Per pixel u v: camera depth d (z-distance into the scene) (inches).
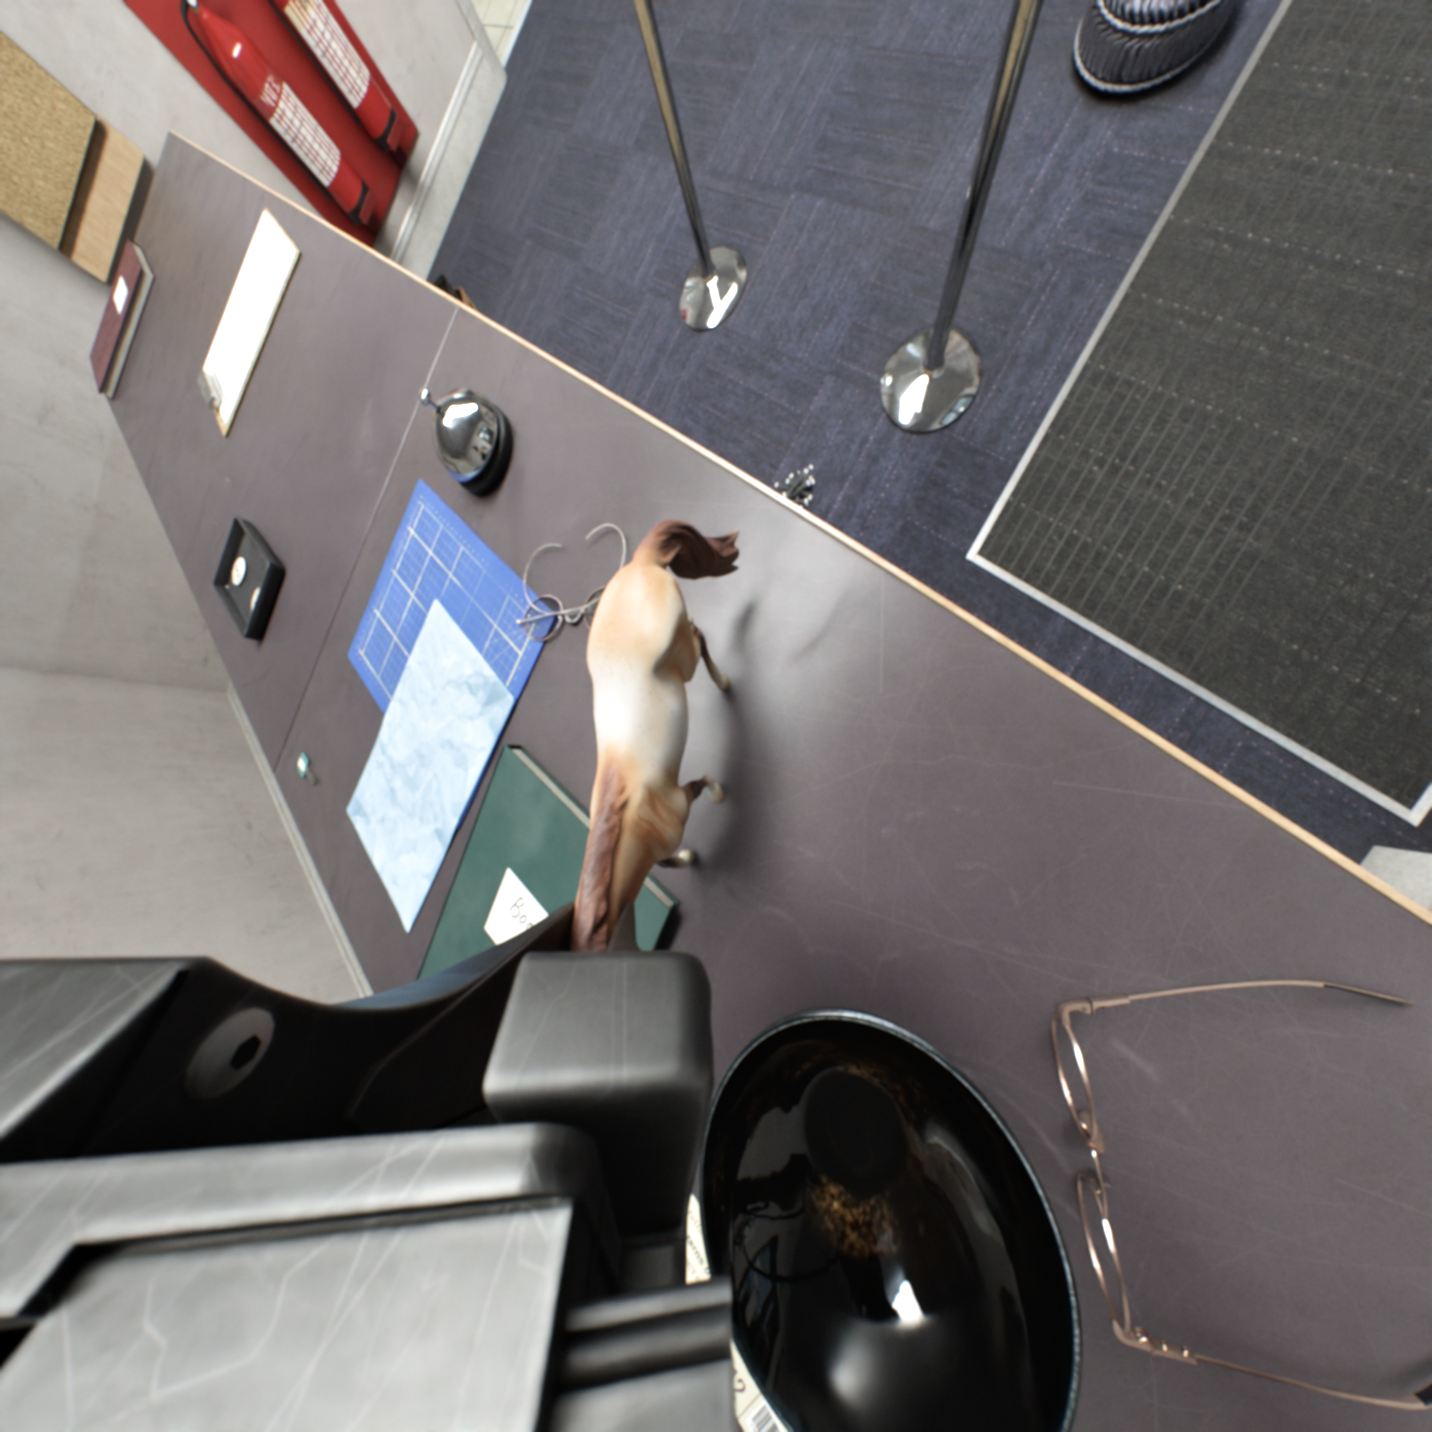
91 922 47.04
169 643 73.94
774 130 52.07
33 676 62.14
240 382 23.47
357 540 17.61
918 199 44.40
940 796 8.56
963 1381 6.17
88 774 57.58
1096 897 7.47
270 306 22.79
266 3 52.88
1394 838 28.10
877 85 47.27
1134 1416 6.69
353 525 17.83
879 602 9.33
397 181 70.02
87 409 56.43
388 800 15.20
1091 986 7.39
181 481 26.22
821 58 50.36
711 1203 7.26
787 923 9.52
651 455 12.05
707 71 57.05
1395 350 29.79
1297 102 32.96
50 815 51.56
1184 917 6.99
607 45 65.35
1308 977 6.38
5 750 53.32
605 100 64.39
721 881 10.19
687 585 11.23
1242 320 33.27
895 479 42.98
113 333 33.07
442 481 15.69
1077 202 38.63
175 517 26.09
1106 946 7.35
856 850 9.09
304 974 57.30
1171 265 35.36
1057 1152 7.37
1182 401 34.34
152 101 50.15
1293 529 31.17
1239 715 31.52
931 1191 7.34
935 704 8.74
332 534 18.44
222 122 54.62
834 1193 8.14
